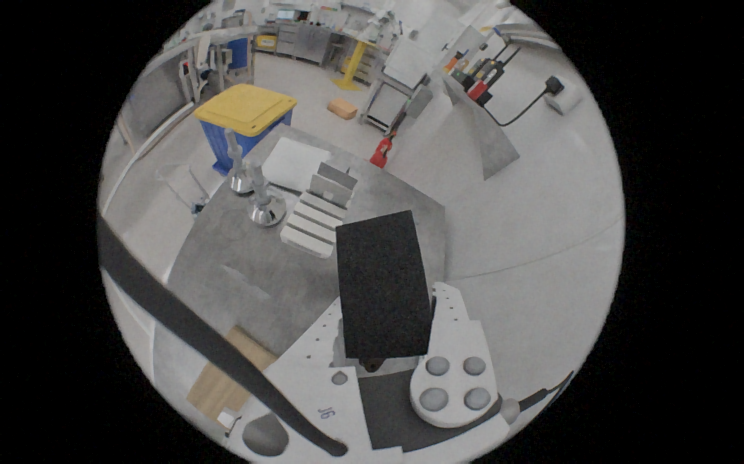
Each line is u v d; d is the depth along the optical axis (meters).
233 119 0.530
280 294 0.190
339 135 1.610
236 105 0.561
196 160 0.894
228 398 0.085
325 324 0.066
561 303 0.095
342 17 1.607
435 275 0.302
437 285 0.092
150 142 0.582
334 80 2.200
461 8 0.833
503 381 0.107
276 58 2.046
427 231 0.340
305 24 1.469
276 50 1.937
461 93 0.198
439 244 0.340
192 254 0.154
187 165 0.844
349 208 0.285
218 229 0.184
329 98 1.884
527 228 0.197
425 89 1.002
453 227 0.398
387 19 1.545
